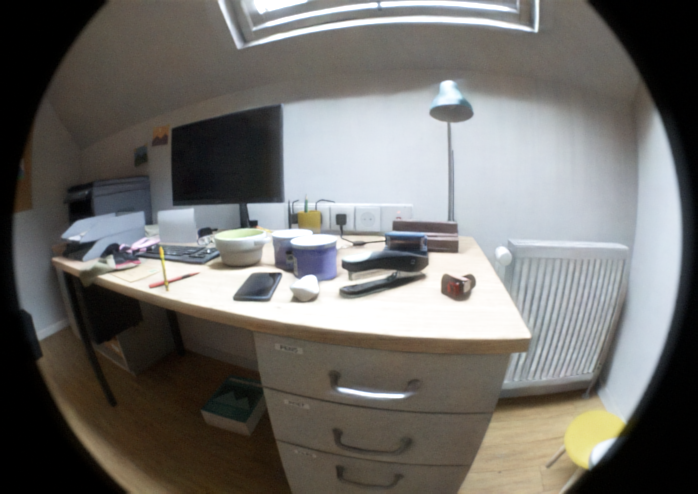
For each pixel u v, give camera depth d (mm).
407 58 955
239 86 1159
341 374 453
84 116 1323
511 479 652
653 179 669
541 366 939
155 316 1400
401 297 532
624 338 824
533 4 644
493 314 437
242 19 939
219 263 754
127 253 754
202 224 1358
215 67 1075
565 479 543
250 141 968
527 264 899
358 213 1054
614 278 797
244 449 892
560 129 877
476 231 1047
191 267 714
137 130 1394
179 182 1085
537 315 920
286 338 466
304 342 458
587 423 535
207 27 901
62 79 1022
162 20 844
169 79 1127
